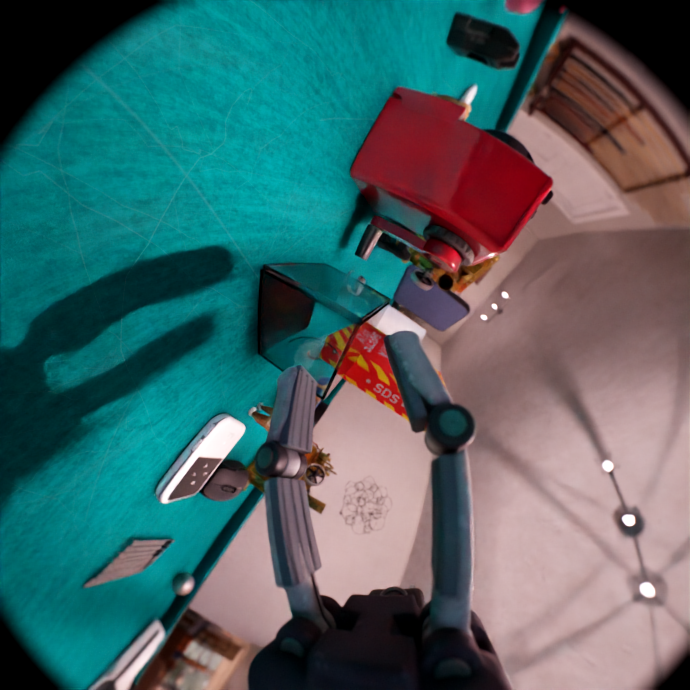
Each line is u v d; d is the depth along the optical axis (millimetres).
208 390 95
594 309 683
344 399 2026
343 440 1711
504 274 2471
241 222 50
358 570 990
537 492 667
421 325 4158
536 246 1737
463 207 64
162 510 81
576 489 460
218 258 53
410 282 618
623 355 425
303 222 80
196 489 108
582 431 577
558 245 1218
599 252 618
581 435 574
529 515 623
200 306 60
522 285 1864
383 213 121
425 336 4194
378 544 1184
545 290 1344
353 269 193
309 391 68
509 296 2131
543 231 1431
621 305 450
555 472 629
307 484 325
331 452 1585
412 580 933
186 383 74
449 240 88
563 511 459
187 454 90
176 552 115
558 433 735
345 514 1273
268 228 64
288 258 93
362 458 1669
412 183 65
